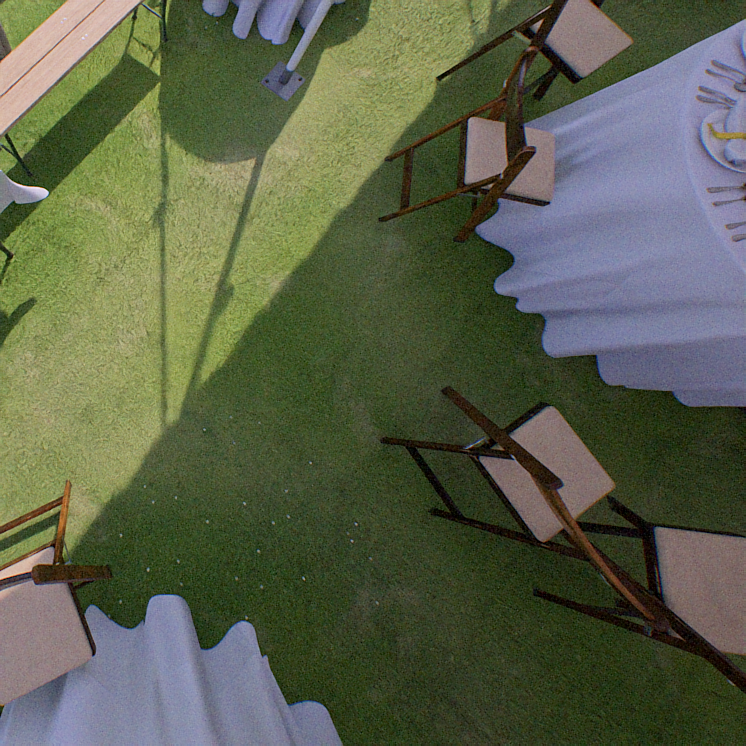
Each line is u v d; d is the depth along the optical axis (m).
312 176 2.165
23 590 1.335
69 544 1.781
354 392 1.930
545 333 1.984
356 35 2.356
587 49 1.803
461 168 1.714
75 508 1.811
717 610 1.343
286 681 1.681
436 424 1.903
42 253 2.051
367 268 2.060
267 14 2.257
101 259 2.056
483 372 1.956
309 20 2.288
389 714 1.661
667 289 1.463
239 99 2.259
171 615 1.602
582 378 1.955
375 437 1.888
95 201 2.122
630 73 2.321
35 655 1.296
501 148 1.695
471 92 2.284
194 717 1.198
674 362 1.674
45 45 1.796
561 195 1.746
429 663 1.696
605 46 1.808
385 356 1.968
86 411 1.897
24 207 2.111
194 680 1.315
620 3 2.423
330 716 1.657
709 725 1.664
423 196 2.147
